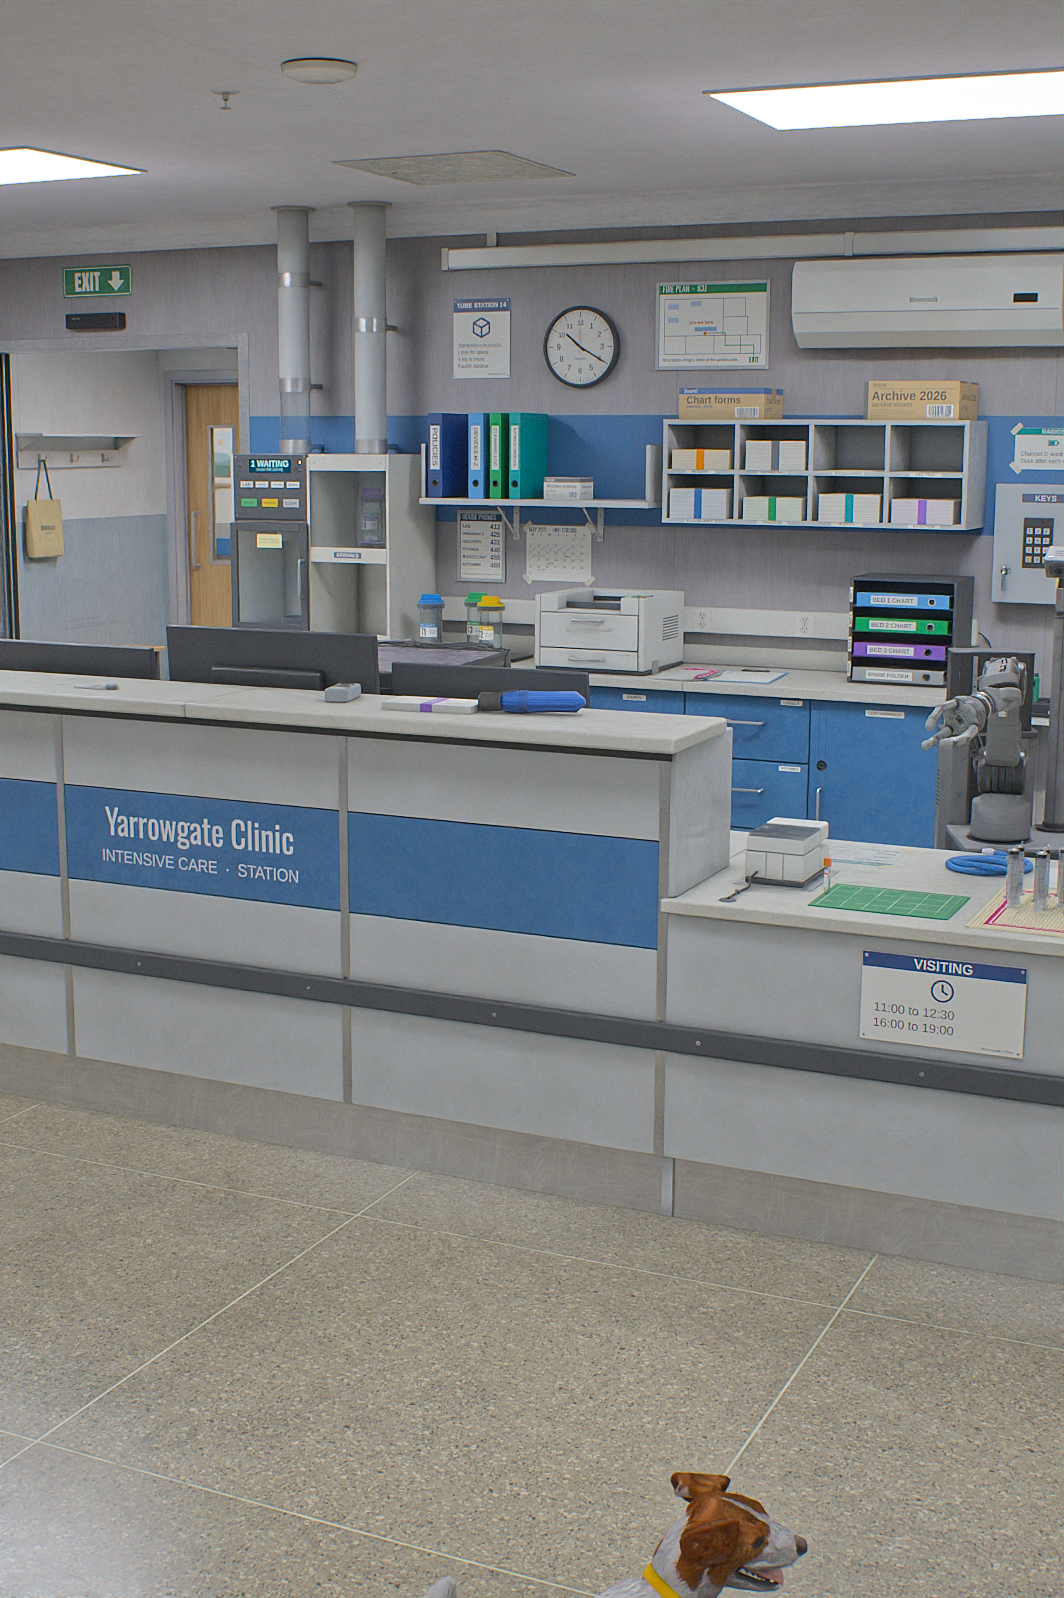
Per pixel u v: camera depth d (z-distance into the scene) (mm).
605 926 4214
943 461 6624
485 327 7275
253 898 4597
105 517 11760
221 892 4634
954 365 6567
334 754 4436
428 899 4392
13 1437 3304
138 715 4649
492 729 4174
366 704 4491
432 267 7333
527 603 7339
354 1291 3900
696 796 4206
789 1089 4092
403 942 4439
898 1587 2876
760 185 6631
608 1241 4154
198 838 4636
